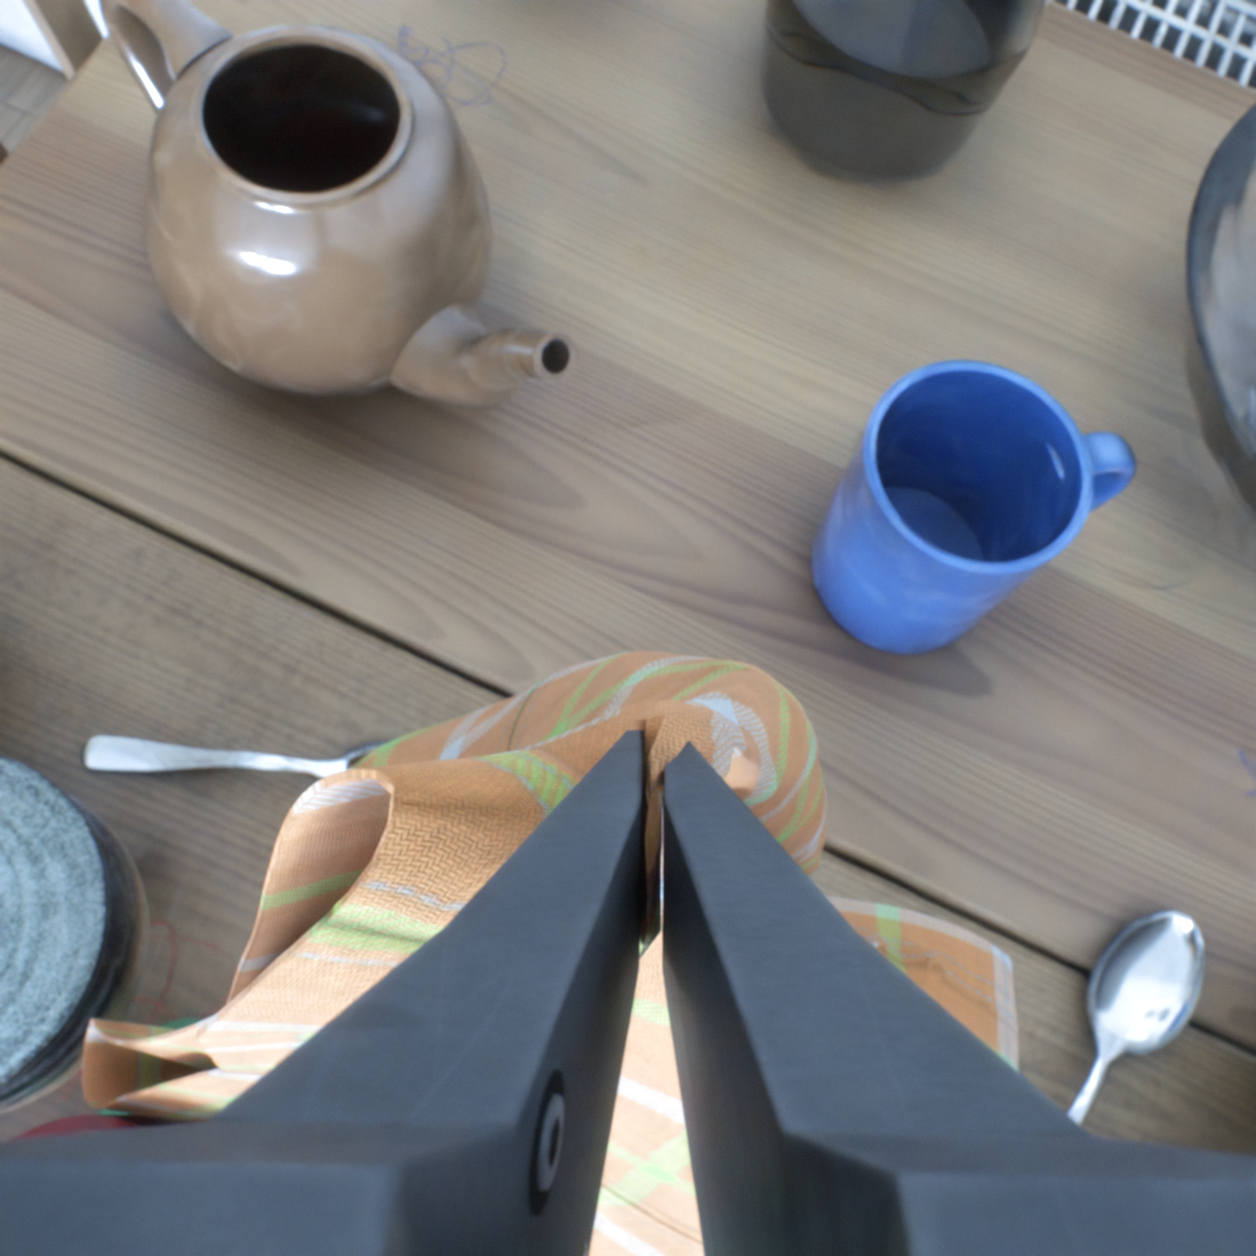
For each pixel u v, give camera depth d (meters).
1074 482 0.468
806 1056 0.077
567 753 0.130
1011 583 0.460
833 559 0.507
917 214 0.613
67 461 0.522
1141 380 0.595
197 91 0.448
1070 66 0.655
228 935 0.467
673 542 0.540
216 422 0.536
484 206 0.500
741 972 0.085
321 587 0.516
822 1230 0.063
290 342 0.472
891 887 0.501
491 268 0.576
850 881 0.500
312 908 0.166
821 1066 0.076
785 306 0.587
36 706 0.488
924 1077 0.075
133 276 0.554
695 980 0.098
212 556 0.523
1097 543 0.563
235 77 0.497
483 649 0.515
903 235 0.608
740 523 0.547
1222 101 0.659
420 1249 0.054
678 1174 0.238
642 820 0.129
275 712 0.497
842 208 0.609
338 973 0.123
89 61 0.590
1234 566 0.566
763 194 0.607
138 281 0.554
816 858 0.338
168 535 0.524
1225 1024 0.497
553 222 0.588
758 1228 0.079
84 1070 0.341
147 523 0.522
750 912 0.092
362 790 0.132
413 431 0.544
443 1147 0.058
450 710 0.505
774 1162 0.073
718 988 0.088
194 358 0.544
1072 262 0.613
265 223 0.442
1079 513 0.456
